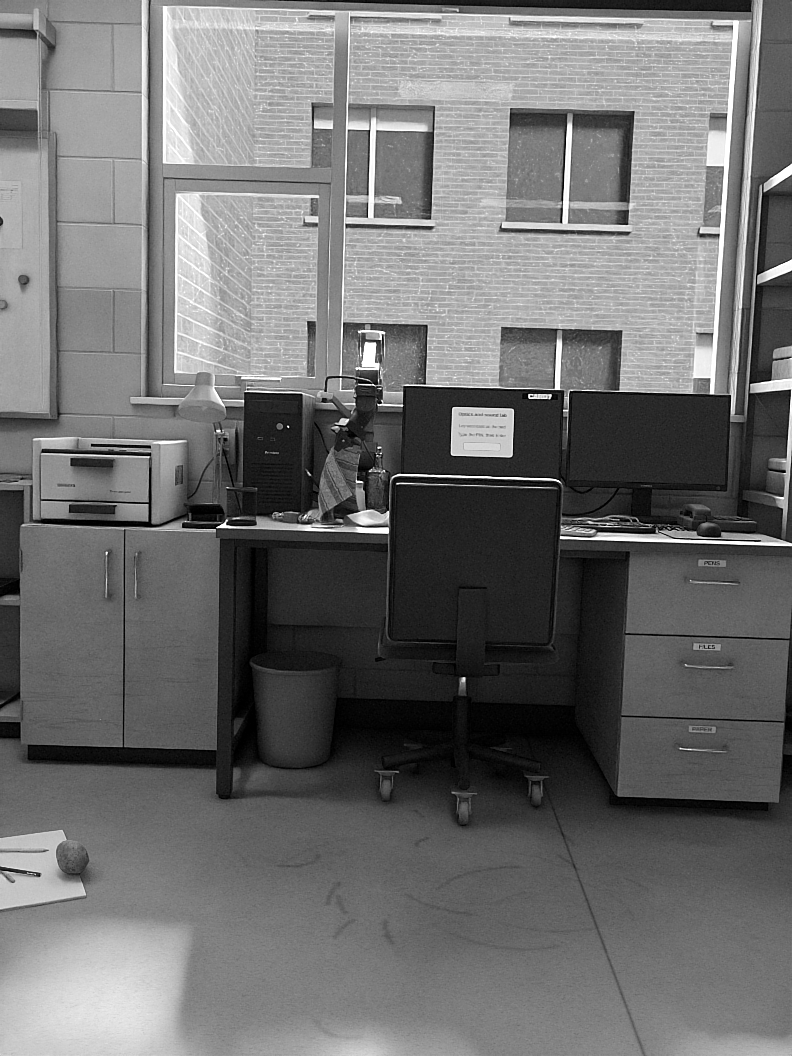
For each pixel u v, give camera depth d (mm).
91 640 2979
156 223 3417
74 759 3065
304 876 2337
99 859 2395
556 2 3271
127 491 2978
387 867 2397
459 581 2571
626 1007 1851
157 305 3443
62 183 3320
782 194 3264
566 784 2992
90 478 2976
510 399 3213
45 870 2305
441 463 3221
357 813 2720
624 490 3395
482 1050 1711
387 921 2139
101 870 2338
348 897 2240
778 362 3183
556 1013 1825
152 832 2558
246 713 3080
